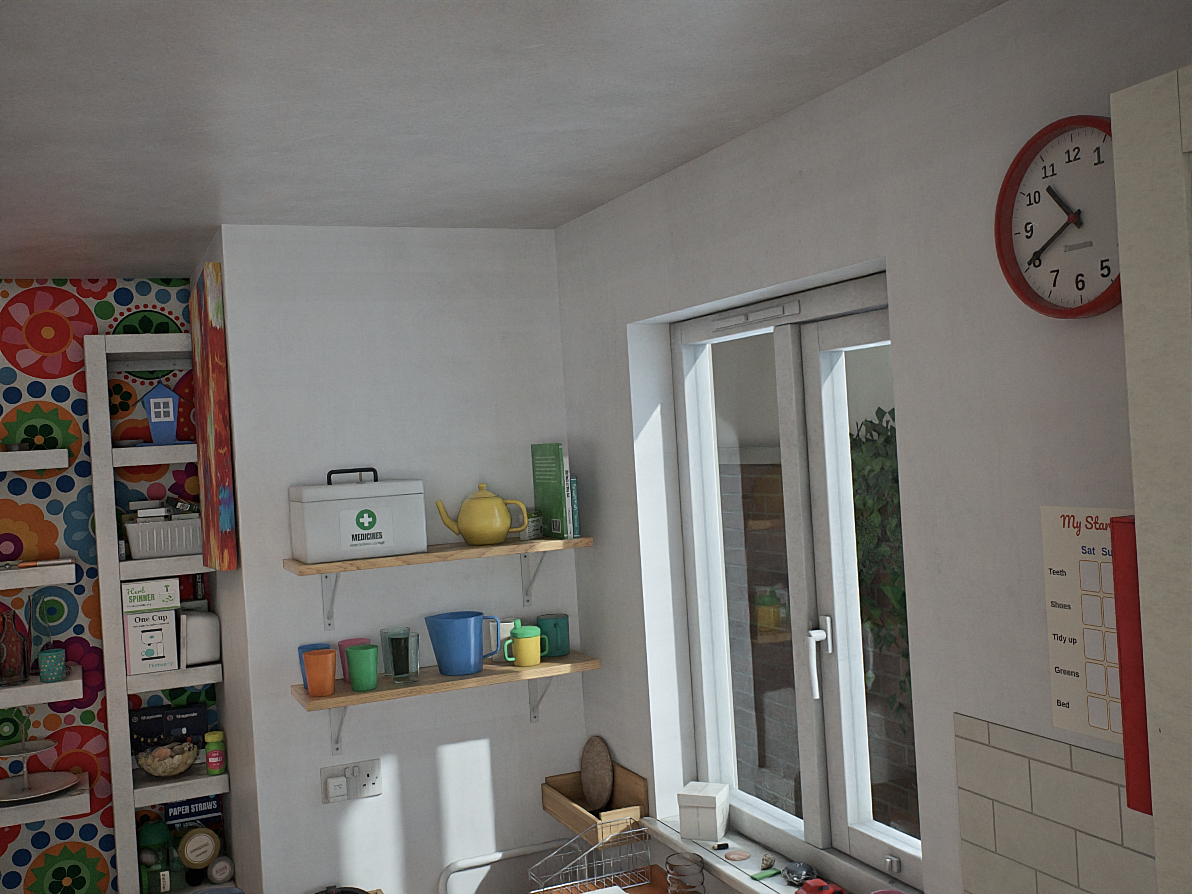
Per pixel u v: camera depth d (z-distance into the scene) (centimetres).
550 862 304.2
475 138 212.0
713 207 232.6
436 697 293.1
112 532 316.9
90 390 315.5
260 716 276.1
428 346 294.2
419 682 272.8
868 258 188.7
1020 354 159.7
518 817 301.0
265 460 277.8
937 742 180.0
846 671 226.2
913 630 183.7
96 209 251.0
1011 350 161.1
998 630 166.6
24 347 334.5
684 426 272.1
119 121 188.1
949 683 176.7
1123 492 145.2
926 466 178.7
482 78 177.5
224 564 275.0
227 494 276.4
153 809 345.5
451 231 297.3
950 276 171.4
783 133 208.7
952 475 173.5
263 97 180.2
